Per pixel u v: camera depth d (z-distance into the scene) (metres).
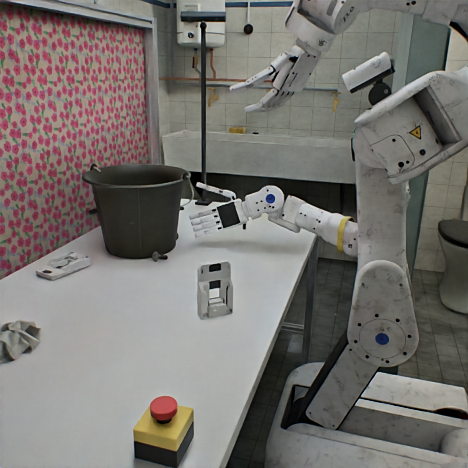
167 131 3.399
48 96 1.361
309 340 2.064
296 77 0.912
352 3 0.822
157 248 1.416
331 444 1.206
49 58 1.347
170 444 0.666
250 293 1.213
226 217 1.480
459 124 0.768
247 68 3.147
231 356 0.946
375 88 0.972
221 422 0.769
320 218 1.398
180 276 1.303
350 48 2.936
